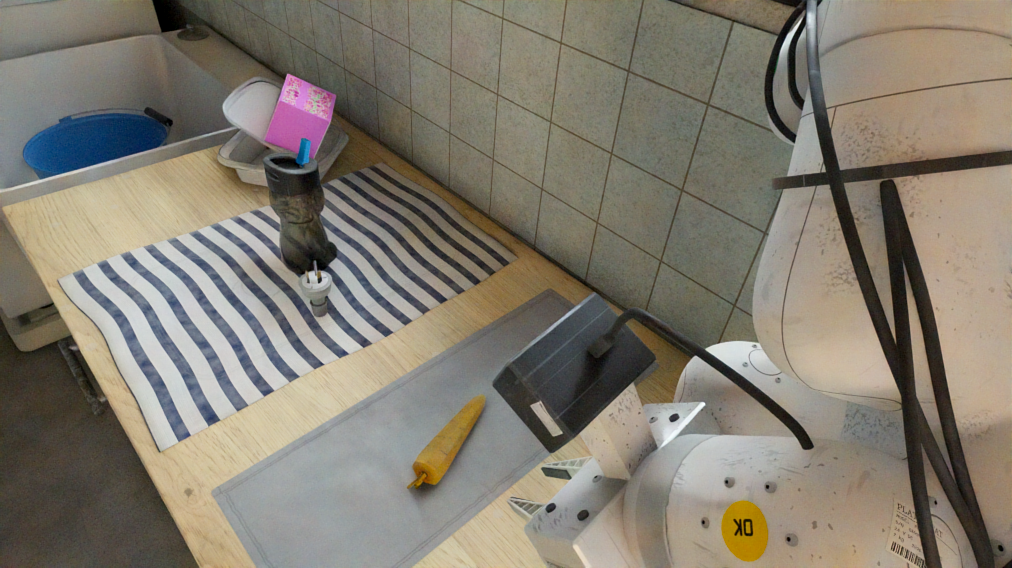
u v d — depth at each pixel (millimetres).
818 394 362
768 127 582
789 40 338
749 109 589
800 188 248
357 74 1099
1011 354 224
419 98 987
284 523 573
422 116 1001
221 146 1085
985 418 245
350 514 583
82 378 789
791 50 321
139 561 1320
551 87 766
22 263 1638
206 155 1059
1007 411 240
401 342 756
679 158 669
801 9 327
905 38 228
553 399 286
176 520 571
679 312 758
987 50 219
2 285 1633
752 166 610
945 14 223
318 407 675
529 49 768
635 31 647
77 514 1390
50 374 1679
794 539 212
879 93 230
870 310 204
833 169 211
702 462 265
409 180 1035
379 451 637
